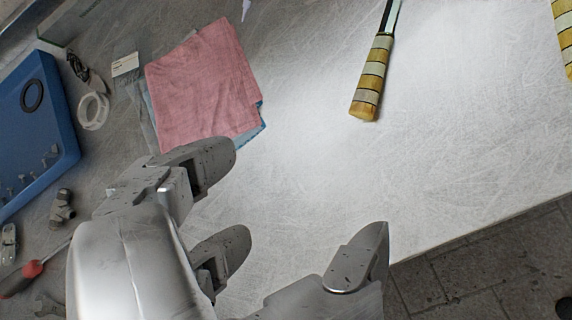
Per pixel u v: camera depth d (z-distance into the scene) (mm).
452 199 474
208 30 658
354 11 566
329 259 530
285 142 585
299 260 549
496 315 1176
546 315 1124
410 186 497
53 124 831
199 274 217
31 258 804
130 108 741
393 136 516
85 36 831
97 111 759
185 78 668
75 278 126
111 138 752
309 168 562
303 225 553
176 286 124
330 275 154
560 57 446
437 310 1246
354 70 553
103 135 763
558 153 434
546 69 451
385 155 517
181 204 189
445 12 509
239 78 628
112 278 123
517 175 448
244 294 579
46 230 796
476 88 480
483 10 489
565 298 1098
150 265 128
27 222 826
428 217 483
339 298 143
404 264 1308
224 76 635
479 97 477
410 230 490
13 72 869
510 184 450
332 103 561
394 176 508
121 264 128
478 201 461
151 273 125
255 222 588
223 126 622
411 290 1288
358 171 530
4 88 895
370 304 144
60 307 735
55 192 801
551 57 450
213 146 224
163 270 127
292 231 560
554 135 438
